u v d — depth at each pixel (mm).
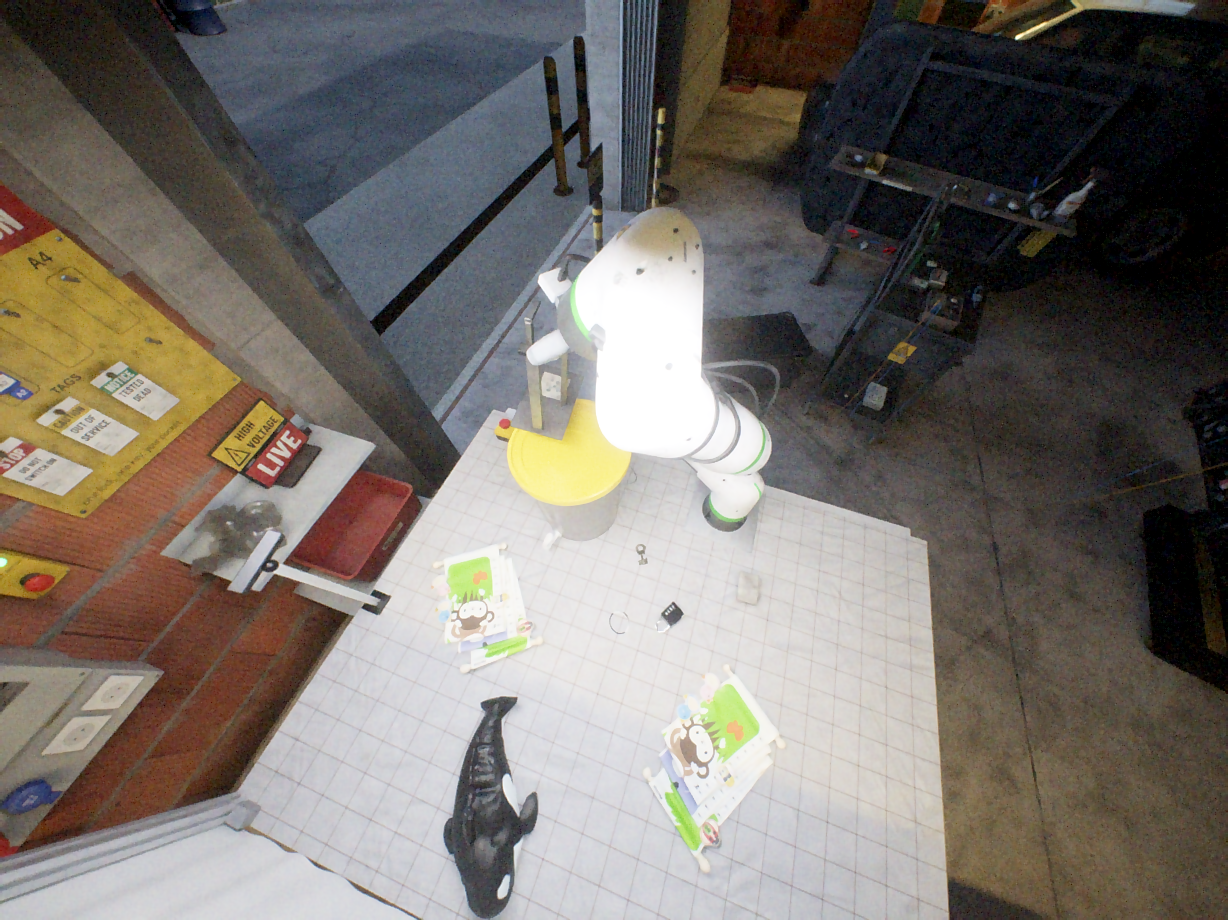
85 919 561
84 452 903
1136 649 1927
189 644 1251
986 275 2096
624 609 1136
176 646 1216
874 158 2698
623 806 908
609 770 942
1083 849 1535
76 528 936
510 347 2906
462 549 1215
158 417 999
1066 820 1580
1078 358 3015
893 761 965
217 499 1207
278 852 841
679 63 3608
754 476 1081
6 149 701
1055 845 1539
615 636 1097
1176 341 3154
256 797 897
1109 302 3400
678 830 869
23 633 898
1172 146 2074
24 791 892
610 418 341
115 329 896
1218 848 1545
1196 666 1746
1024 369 2935
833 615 1142
